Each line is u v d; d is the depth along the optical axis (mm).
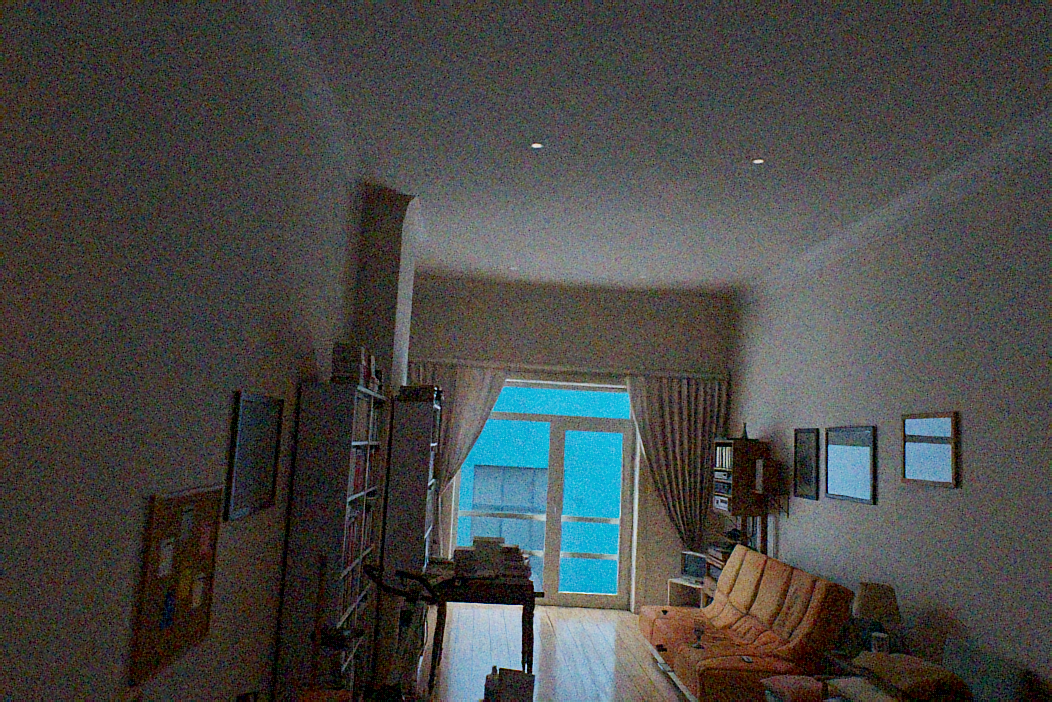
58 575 1761
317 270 4211
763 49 3245
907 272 4968
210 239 2586
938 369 4566
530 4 3005
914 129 3944
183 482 2475
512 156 4620
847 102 3685
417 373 8234
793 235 5953
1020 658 3747
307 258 3966
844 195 4988
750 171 4654
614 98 3777
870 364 5375
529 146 4449
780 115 3866
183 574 2486
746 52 3277
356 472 4190
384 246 5519
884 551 5046
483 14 3094
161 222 2196
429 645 6461
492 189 5249
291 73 3408
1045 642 3591
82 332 1803
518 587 5321
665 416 8323
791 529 6551
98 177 1834
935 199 4664
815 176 4678
